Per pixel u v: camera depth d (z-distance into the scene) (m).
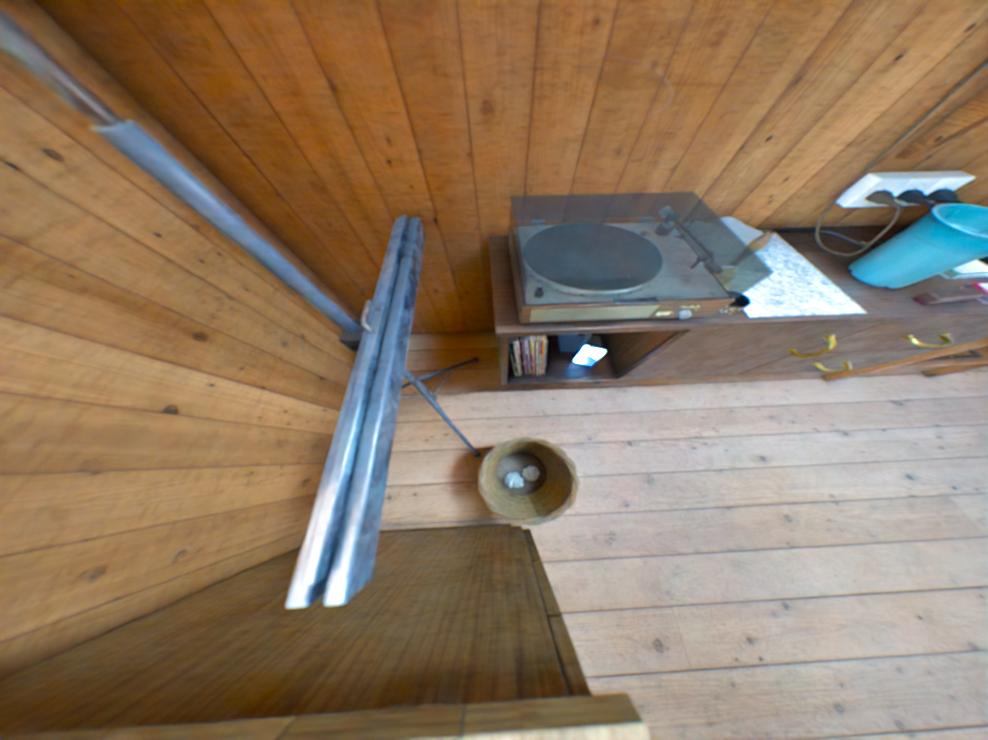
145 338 0.421
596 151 0.533
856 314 0.555
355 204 0.619
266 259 0.275
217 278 0.538
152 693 0.245
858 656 0.677
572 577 0.765
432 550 0.597
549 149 0.526
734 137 0.521
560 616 0.337
